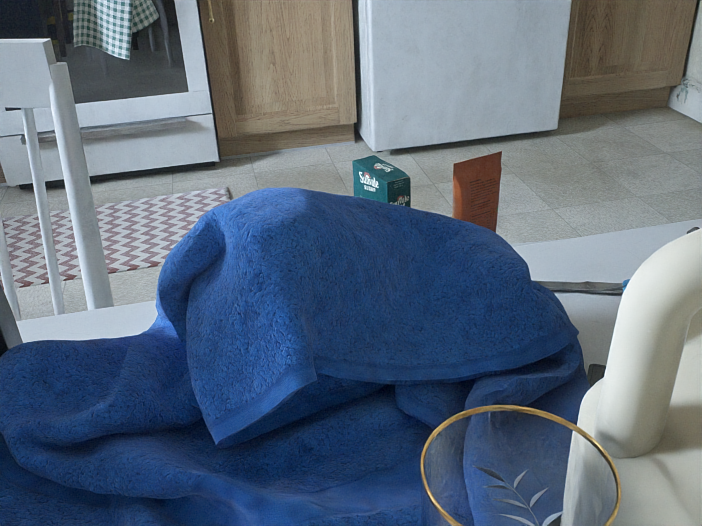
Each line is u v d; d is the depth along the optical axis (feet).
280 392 1.209
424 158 8.978
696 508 0.781
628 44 9.433
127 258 7.053
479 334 1.438
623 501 0.826
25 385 1.364
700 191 7.810
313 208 1.335
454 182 3.015
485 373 1.386
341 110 9.042
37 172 2.889
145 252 7.143
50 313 6.293
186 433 1.393
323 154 9.249
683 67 9.770
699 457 0.828
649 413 0.831
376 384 1.444
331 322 1.338
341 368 1.318
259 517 1.124
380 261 1.426
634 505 0.816
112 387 1.448
